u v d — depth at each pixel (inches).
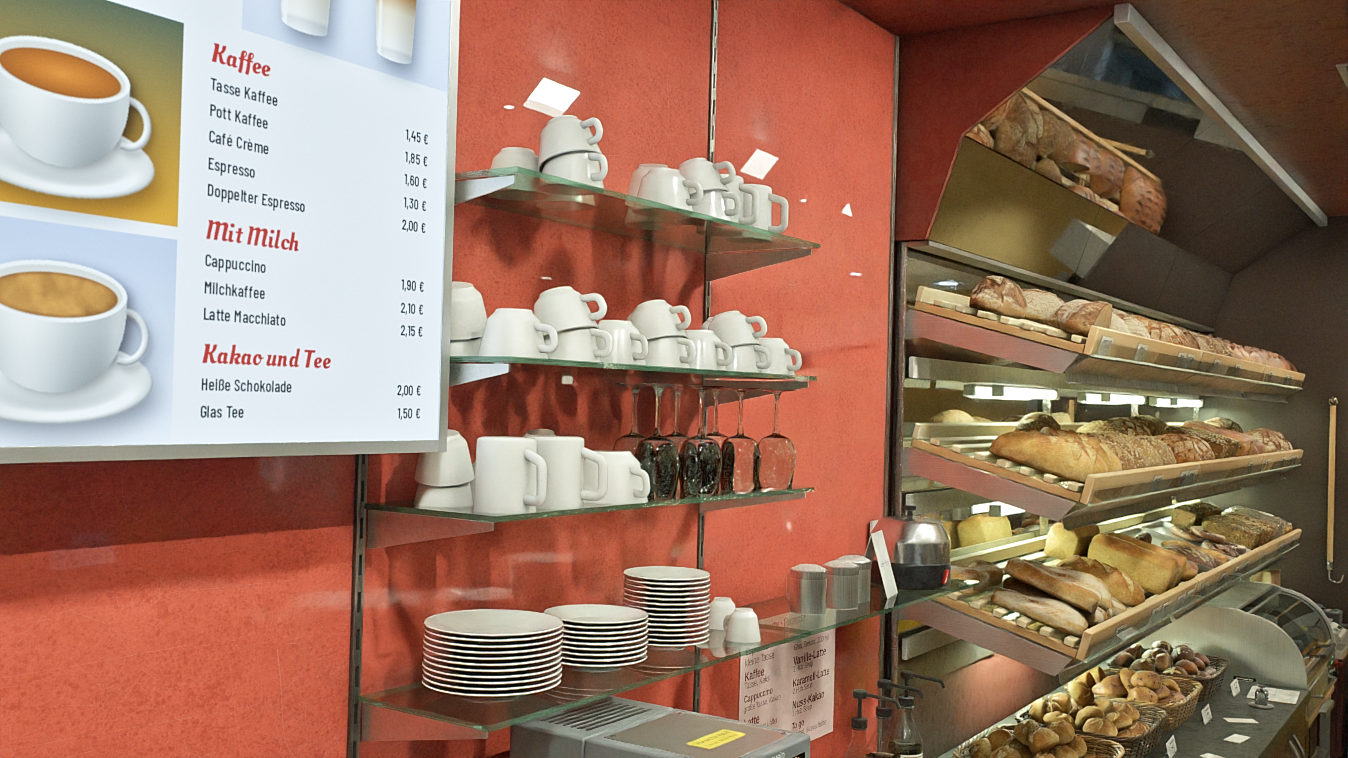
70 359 47.08
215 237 52.23
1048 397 154.45
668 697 90.44
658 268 88.56
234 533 59.58
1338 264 222.09
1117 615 121.63
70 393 47.11
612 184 83.93
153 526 56.03
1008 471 116.92
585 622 71.66
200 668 58.16
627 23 85.05
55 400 46.63
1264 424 228.26
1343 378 221.21
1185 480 144.05
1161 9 111.29
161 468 56.32
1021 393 145.55
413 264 61.59
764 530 101.67
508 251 75.41
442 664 65.68
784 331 103.91
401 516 64.79
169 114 50.36
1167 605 136.67
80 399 47.44
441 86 62.99
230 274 52.86
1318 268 223.88
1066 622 114.64
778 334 103.07
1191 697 149.68
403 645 68.79
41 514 51.77
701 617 79.26
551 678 66.91
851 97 113.57
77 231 47.23
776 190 102.41
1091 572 134.00
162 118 50.11
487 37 73.59
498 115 74.49
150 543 55.92
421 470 65.42
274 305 54.76
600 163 66.67
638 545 87.06
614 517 84.70
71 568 52.88
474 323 65.57
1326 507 222.23
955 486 119.37
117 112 48.50
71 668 52.96
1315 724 191.50
